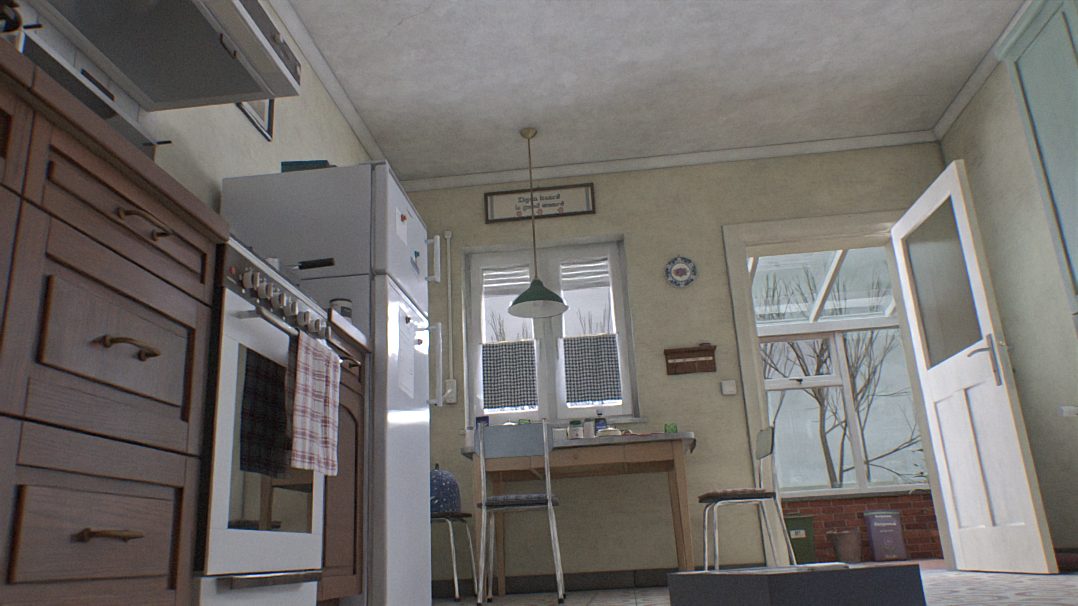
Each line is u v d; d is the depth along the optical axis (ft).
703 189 17.459
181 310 5.047
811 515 24.277
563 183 17.846
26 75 3.696
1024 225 14.048
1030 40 10.178
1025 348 14.356
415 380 9.938
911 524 23.901
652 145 17.129
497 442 12.407
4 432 3.509
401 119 15.589
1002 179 14.680
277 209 9.453
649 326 16.699
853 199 17.039
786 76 14.868
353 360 7.958
